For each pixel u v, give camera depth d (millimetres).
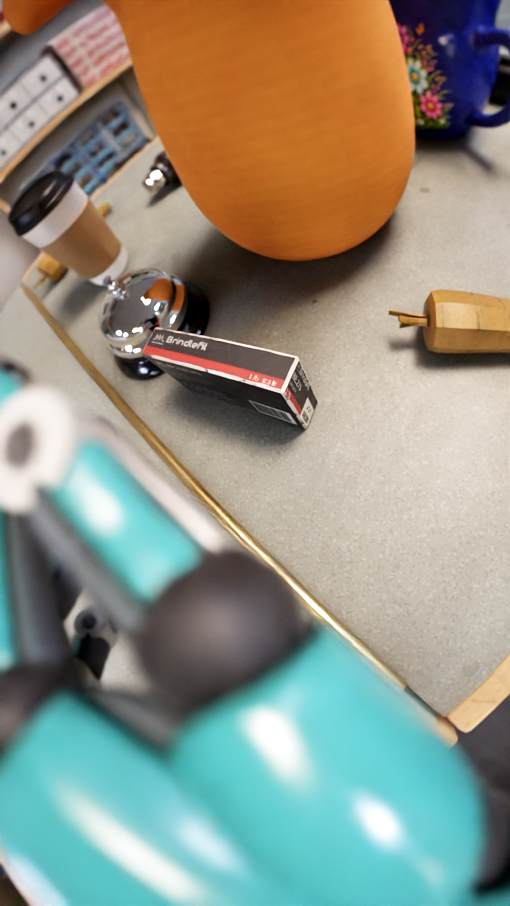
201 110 93
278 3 53
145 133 1126
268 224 149
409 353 167
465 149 180
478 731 718
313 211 137
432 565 141
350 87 82
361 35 65
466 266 164
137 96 930
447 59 114
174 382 217
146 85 91
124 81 858
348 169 115
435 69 124
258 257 218
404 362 167
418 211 183
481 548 134
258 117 93
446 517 144
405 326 156
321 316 190
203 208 160
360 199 132
